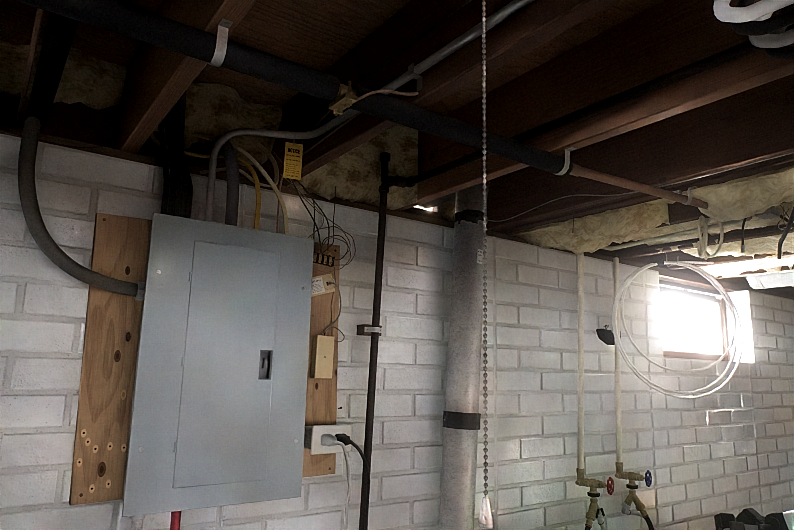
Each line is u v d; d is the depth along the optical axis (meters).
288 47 1.391
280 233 1.455
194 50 0.879
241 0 0.837
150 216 1.387
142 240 1.350
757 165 1.447
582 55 1.334
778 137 1.353
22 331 1.208
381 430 1.684
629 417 2.368
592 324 2.310
